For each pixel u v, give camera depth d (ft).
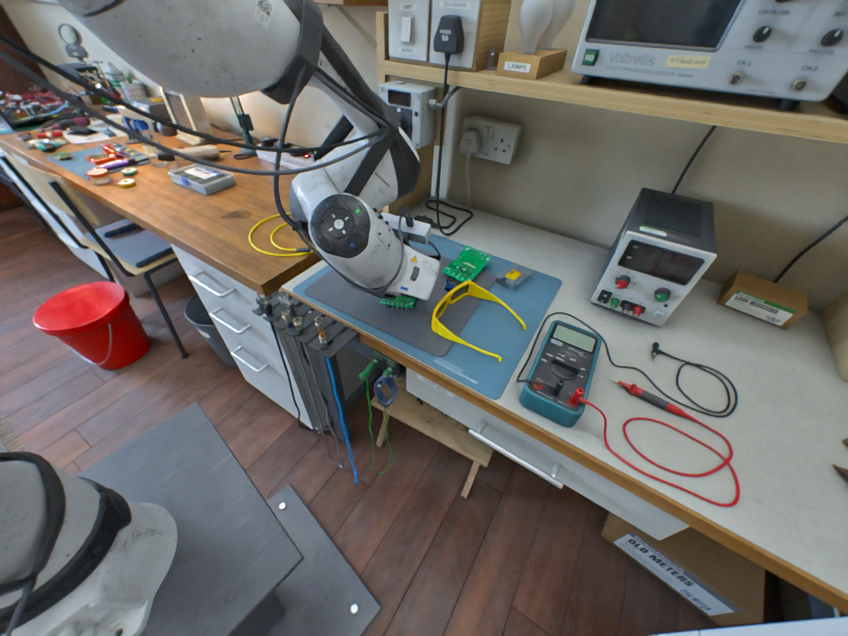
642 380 1.834
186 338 5.103
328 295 2.240
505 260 2.626
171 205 3.112
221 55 0.801
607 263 2.315
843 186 1.984
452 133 3.082
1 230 7.098
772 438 1.613
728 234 2.397
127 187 3.342
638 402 1.732
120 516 1.235
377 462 3.842
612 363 1.903
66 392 4.375
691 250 1.781
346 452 3.914
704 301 2.346
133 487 1.635
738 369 1.913
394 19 2.011
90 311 4.147
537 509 3.544
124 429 4.036
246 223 2.921
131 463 1.716
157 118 0.785
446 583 3.075
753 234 2.323
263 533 1.513
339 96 1.019
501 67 1.872
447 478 3.739
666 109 1.572
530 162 2.851
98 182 3.344
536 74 1.805
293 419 4.194
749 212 2.270
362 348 2.353
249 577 1.400
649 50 1.527
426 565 3.166
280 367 3.226
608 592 3.071
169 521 1.506
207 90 0.855
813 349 2.046
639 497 1.480
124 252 4.068
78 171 3.557
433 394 2.054
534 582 3.102
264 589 1.374
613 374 1.857
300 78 0.913
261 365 3.550
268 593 1.369
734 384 1.836
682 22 1.438
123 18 0.686
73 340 4.105
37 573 0.939
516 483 3.726
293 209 1.405
